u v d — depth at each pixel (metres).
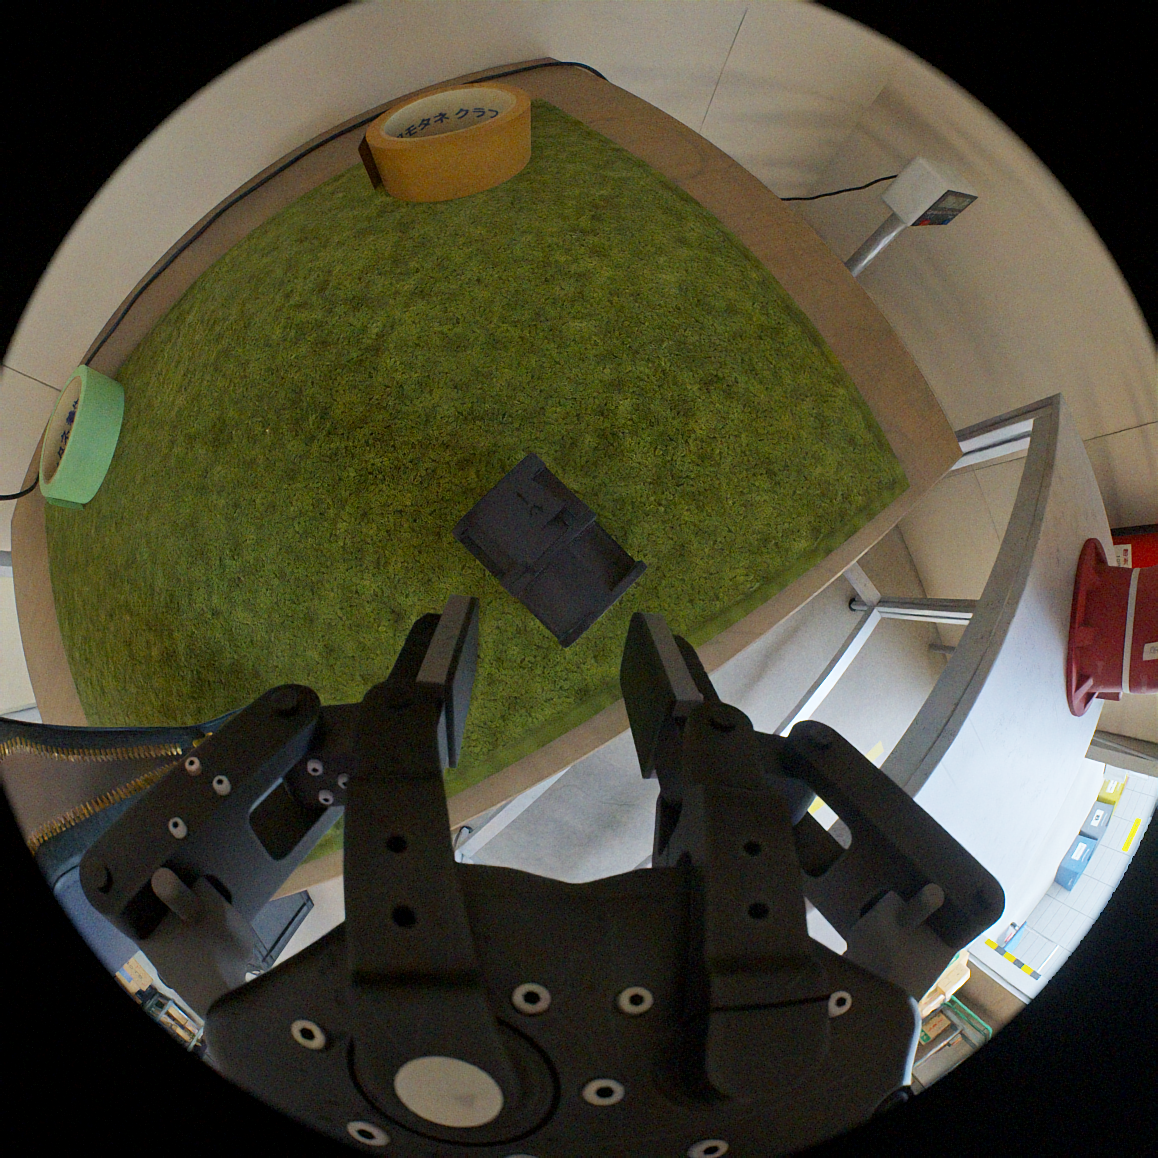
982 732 0.216
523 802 0.937
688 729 0.071
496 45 0.162
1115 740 0.356
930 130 0.230
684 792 0.061
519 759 0.185
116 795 0.052
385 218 0.184
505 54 0.180
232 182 0.167
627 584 0.149
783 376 0.196
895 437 0.206
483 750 0.184
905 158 0.355
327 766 0.058
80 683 0.160
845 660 0.995
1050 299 0.286
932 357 0.701
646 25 0.158
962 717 0.218
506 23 0.129
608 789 1.089
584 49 0.197
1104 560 0.212
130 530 0.170
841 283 0.206
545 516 0.147
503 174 0.181
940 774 0.212
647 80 0.271
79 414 0.117
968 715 0.214
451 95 0.142
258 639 0.177
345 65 0.110
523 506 0.147
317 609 0.180
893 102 0.234
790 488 0.195
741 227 0.203
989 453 0.399
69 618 0.160
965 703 0.223
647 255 0.193
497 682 0.185
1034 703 0.222
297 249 0.180
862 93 0.256
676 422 0.192
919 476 0.206
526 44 0.172
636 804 1.093
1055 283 0.246
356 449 0.182
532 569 0.147
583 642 0.187
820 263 0.206
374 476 0.183
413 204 0.185
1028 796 0.224
